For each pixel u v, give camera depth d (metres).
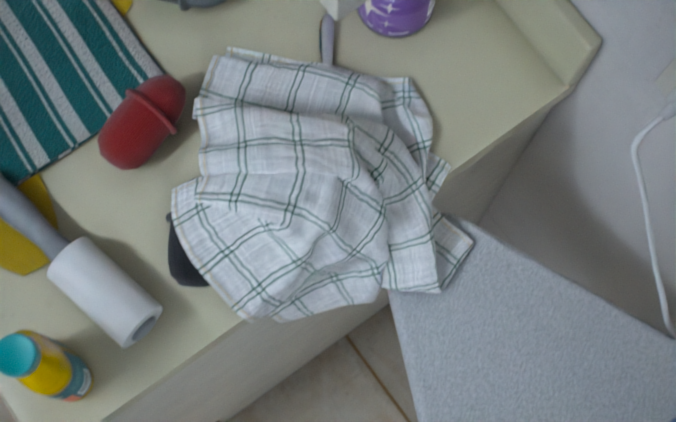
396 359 1.912
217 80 1.051
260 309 1.012
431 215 1.020
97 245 1.022
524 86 1.066
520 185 1.439
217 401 1.534
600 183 1.191
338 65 1.068
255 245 0.979
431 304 1.048
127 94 1.016
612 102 1.038
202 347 1.001
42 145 1.028
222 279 0.981
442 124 1.055
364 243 0.994
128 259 1.019
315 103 1.036
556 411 1.026
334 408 1.890
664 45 0.887
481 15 1.083
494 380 1.032
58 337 1.001
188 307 1.009
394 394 1.897
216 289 0.980
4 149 1.025
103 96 1.044
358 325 1.918
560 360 1.038
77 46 1.053
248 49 1.070
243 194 0.933
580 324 1.046
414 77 1.066
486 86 1.065
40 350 0.853
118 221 1.027
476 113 1.058
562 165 1.258
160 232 1.026
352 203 0.967
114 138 0.997
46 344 0.888
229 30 1.075
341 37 1.075
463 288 1.053
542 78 1.068
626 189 1.139
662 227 1.118
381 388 1.899
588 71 1.042
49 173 1.038
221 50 1.070
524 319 1.046
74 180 1.036
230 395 1.574
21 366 0.833
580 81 1.072
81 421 0.983
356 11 1.082
